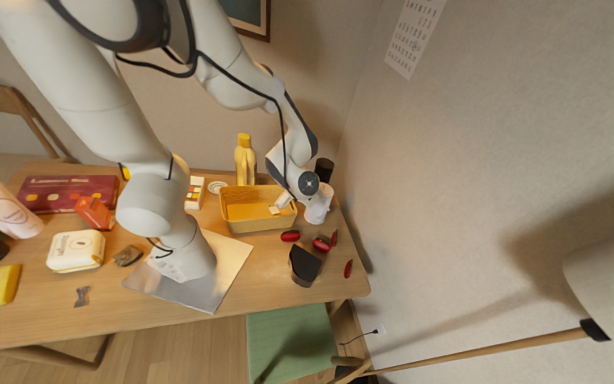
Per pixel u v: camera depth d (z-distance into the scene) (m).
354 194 1.447
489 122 0.611
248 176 0.964
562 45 0.463
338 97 1.359
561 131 0.472
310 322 1.005
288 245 0.921
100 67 0.292
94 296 0.619
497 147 0.595
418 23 0.833
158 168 0.453
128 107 0.336
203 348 1.200
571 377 0.479
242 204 0.990
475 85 0.643
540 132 0.506
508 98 0.564
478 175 0.650
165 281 0.688
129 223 0.405
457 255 0.733
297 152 0.565
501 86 0.577
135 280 0.666
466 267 0.704
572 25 0.447
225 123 1.331
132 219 0.401
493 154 0.606
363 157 1.304
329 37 1.107
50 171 0.827
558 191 0.482
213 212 0.920
